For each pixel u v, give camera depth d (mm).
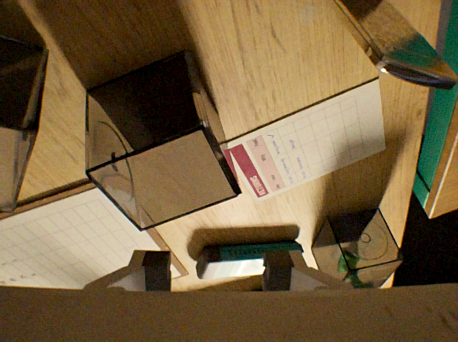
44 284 472
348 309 108
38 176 342
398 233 607
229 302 110
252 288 626
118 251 452
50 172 342
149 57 283
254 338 96
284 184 434
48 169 338
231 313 105
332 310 107
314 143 395
